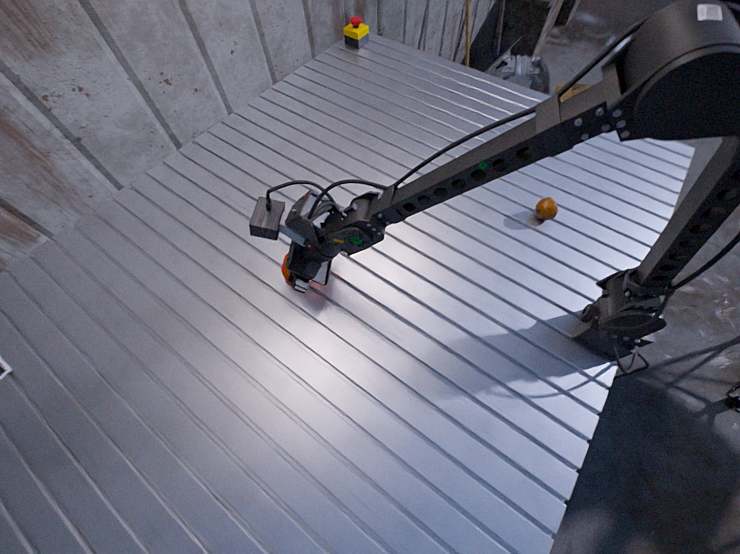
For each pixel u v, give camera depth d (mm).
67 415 599
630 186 860
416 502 529
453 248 777
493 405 600
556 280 727
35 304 716
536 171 891
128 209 843
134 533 516
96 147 903
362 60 1174
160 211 838
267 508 527
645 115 251
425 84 1096
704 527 1187
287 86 1101
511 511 521
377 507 526
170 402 609
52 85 767
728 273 1706
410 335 667
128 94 898
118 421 594
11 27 671
